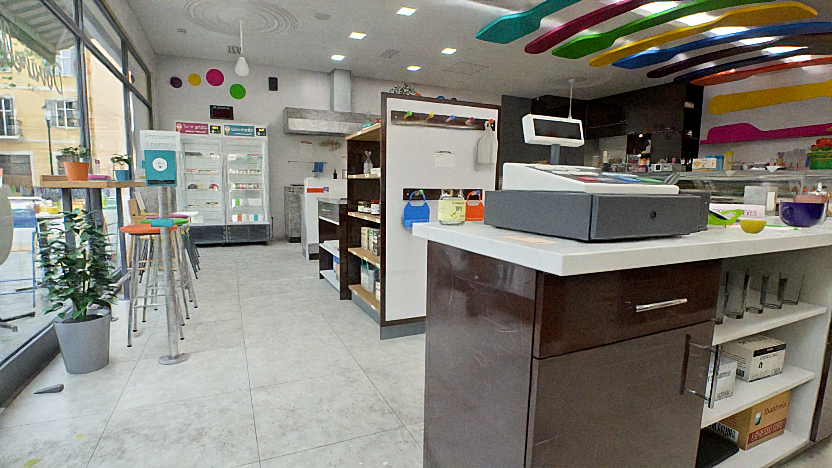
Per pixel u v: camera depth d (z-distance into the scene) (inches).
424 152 105.57
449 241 41.83
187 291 152.14
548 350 30.66
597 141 390.59
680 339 37.76
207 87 268.07
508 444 34.04
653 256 31.73
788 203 51.65
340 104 292.76
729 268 65.72
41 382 79.84
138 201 167.87
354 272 143.42
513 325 32.86
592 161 391.04
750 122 277.41
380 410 73.35
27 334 105.47
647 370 36.20
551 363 30.97
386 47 243.43
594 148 390.06
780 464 57.60
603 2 171.18
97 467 56.16
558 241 34.31
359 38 227.87
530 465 31.64
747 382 52.92
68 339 81.78
